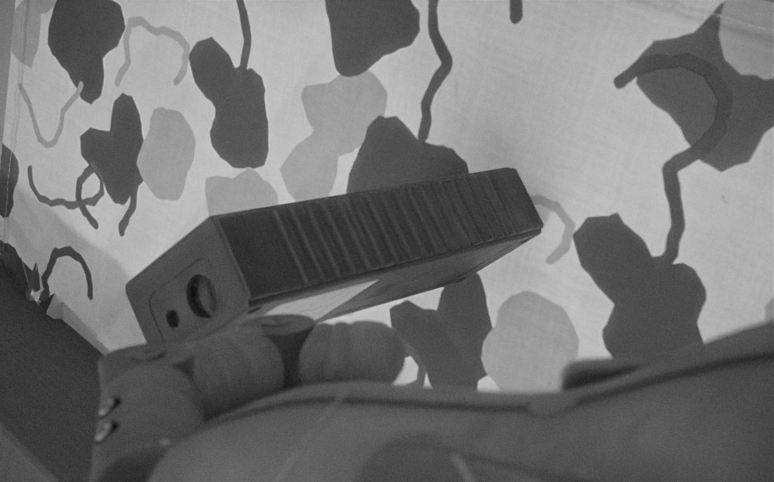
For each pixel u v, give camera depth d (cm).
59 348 49.3
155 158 46.2
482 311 37.2
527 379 36.5
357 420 11.1
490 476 10.0
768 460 8.9
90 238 49.6
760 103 30.6
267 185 42.5
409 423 10.9
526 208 34.7
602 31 33.2
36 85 50.5
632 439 9.6
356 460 10.8
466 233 32.2
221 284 26.1
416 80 37.6
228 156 43.6
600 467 9.6
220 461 11.7
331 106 40.0
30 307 51.5
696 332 32.7
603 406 10.0
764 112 30.6
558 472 9.8
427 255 30.6
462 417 10.7
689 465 9.2
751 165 31.0
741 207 31.4
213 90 43.6
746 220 31.3
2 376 46.4
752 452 9.0
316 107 40.4
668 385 9.8
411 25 37.4
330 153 40.3
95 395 47.1
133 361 16.7
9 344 48.5
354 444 10.9
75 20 48.1
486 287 37.0
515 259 36.1
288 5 40.6
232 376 17.3
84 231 49.8
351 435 11.0
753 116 30.8
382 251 29.3
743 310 31.7
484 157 36.3
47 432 44.2
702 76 31.5
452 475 10.2
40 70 50.1
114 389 15.8
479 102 36.2
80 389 47.2
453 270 34.2
